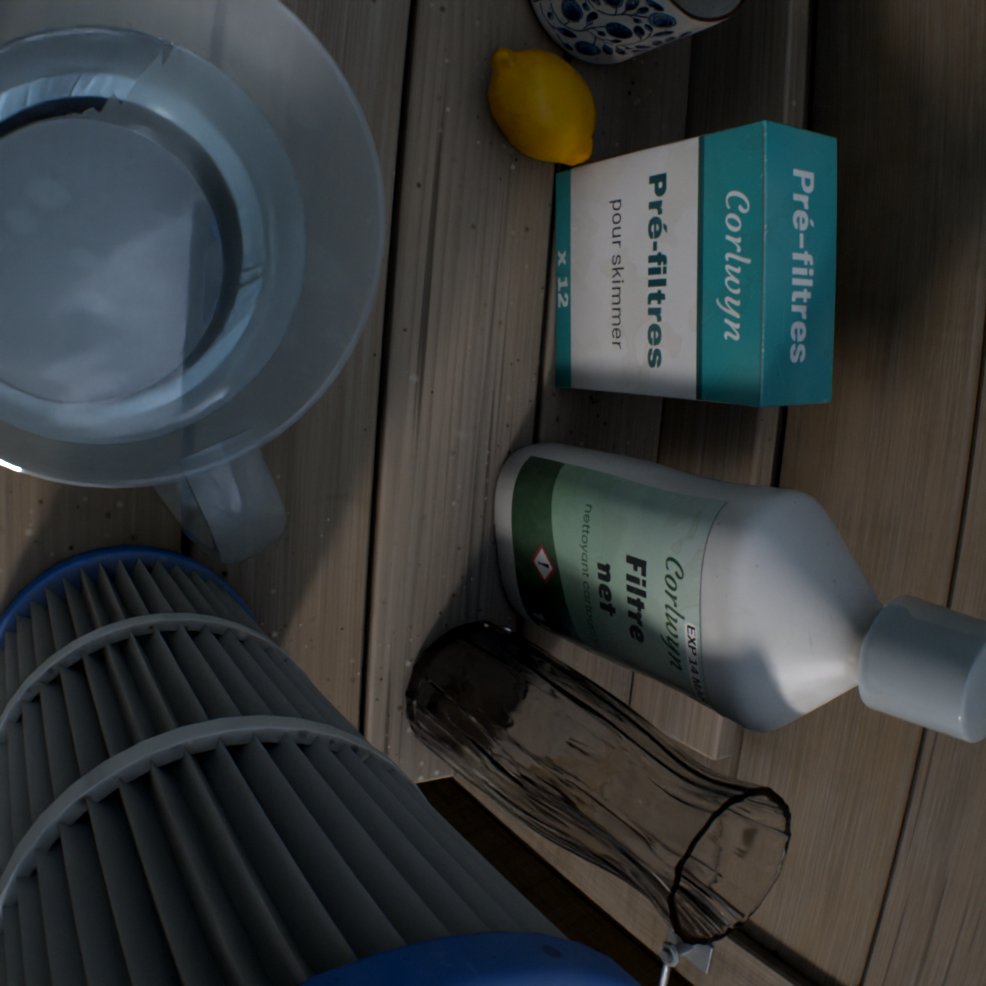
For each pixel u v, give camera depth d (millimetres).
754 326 339
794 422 478
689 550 329
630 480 374
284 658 292
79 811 175
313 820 158
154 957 132
